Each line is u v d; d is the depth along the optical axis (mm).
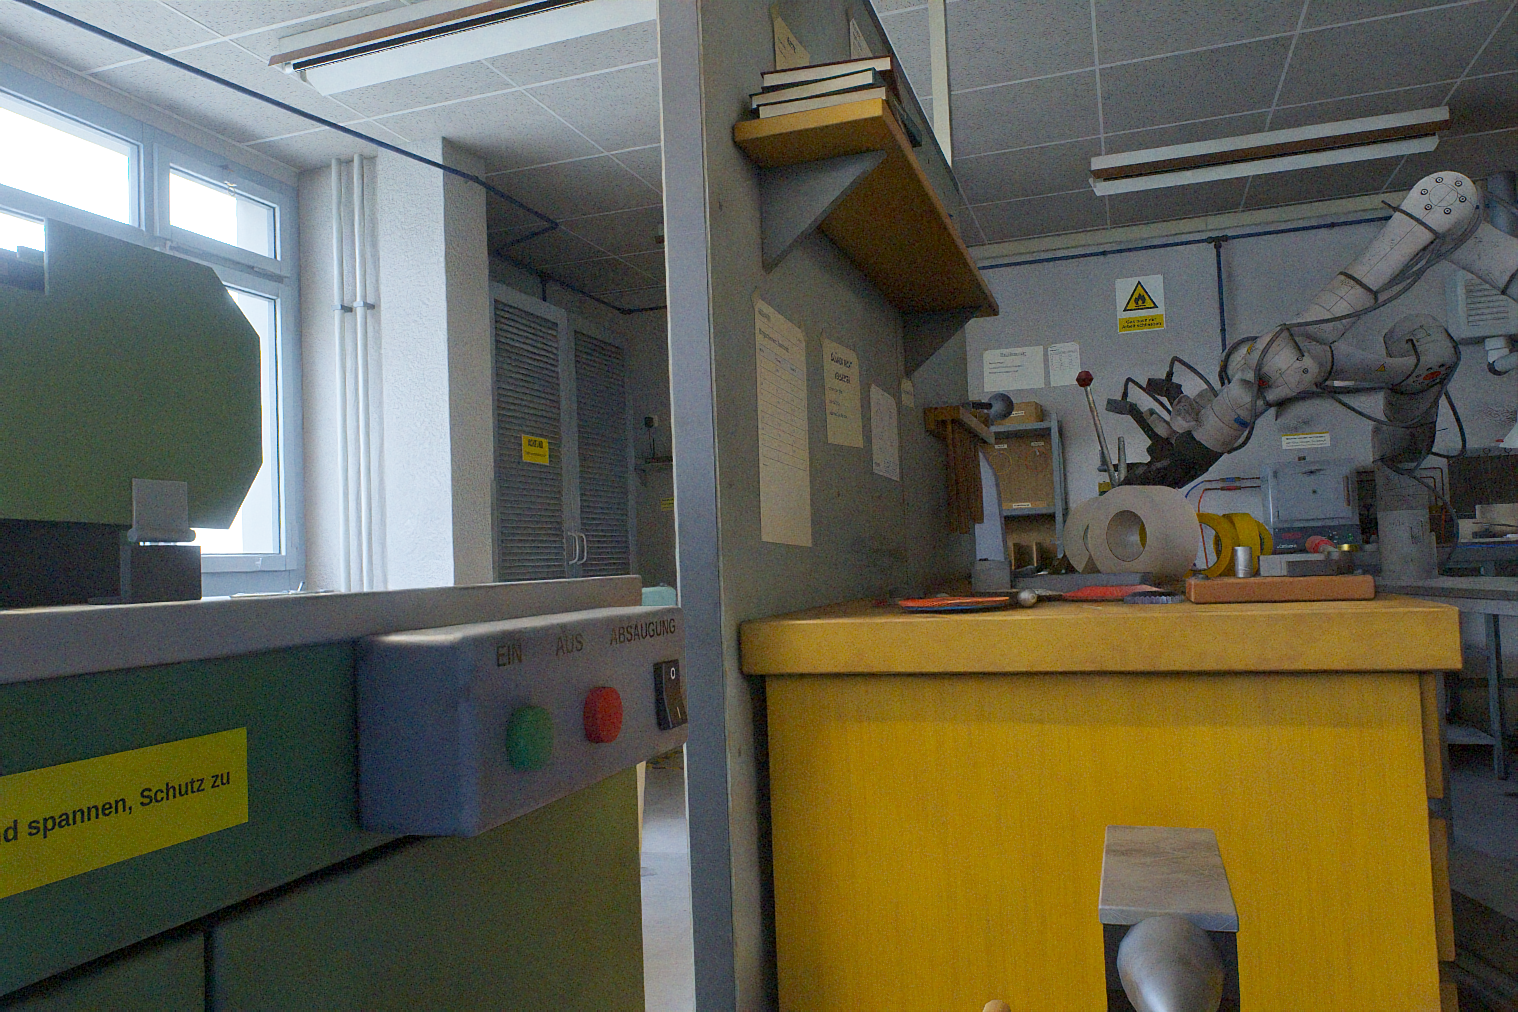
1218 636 975
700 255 1117
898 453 1980
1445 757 2379
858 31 1830
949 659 1052
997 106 3838
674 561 6105
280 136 3844
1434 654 921
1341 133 4090
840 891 1101
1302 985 963
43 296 552
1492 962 1862
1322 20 3297
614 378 5426
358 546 4047
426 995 436
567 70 3427
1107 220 5226
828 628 1092
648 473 6173
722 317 1140
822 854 1108
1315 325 1658
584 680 461
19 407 537
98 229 3358
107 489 581
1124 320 5361
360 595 403
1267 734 978
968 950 1058
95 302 580
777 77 1195
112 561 704
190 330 639
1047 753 1040
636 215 4873
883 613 1165
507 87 3531
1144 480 1884
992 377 5563
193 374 639
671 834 3893
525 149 4057
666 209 1131
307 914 377
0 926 272
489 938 479
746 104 1253
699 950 1095
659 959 2665
